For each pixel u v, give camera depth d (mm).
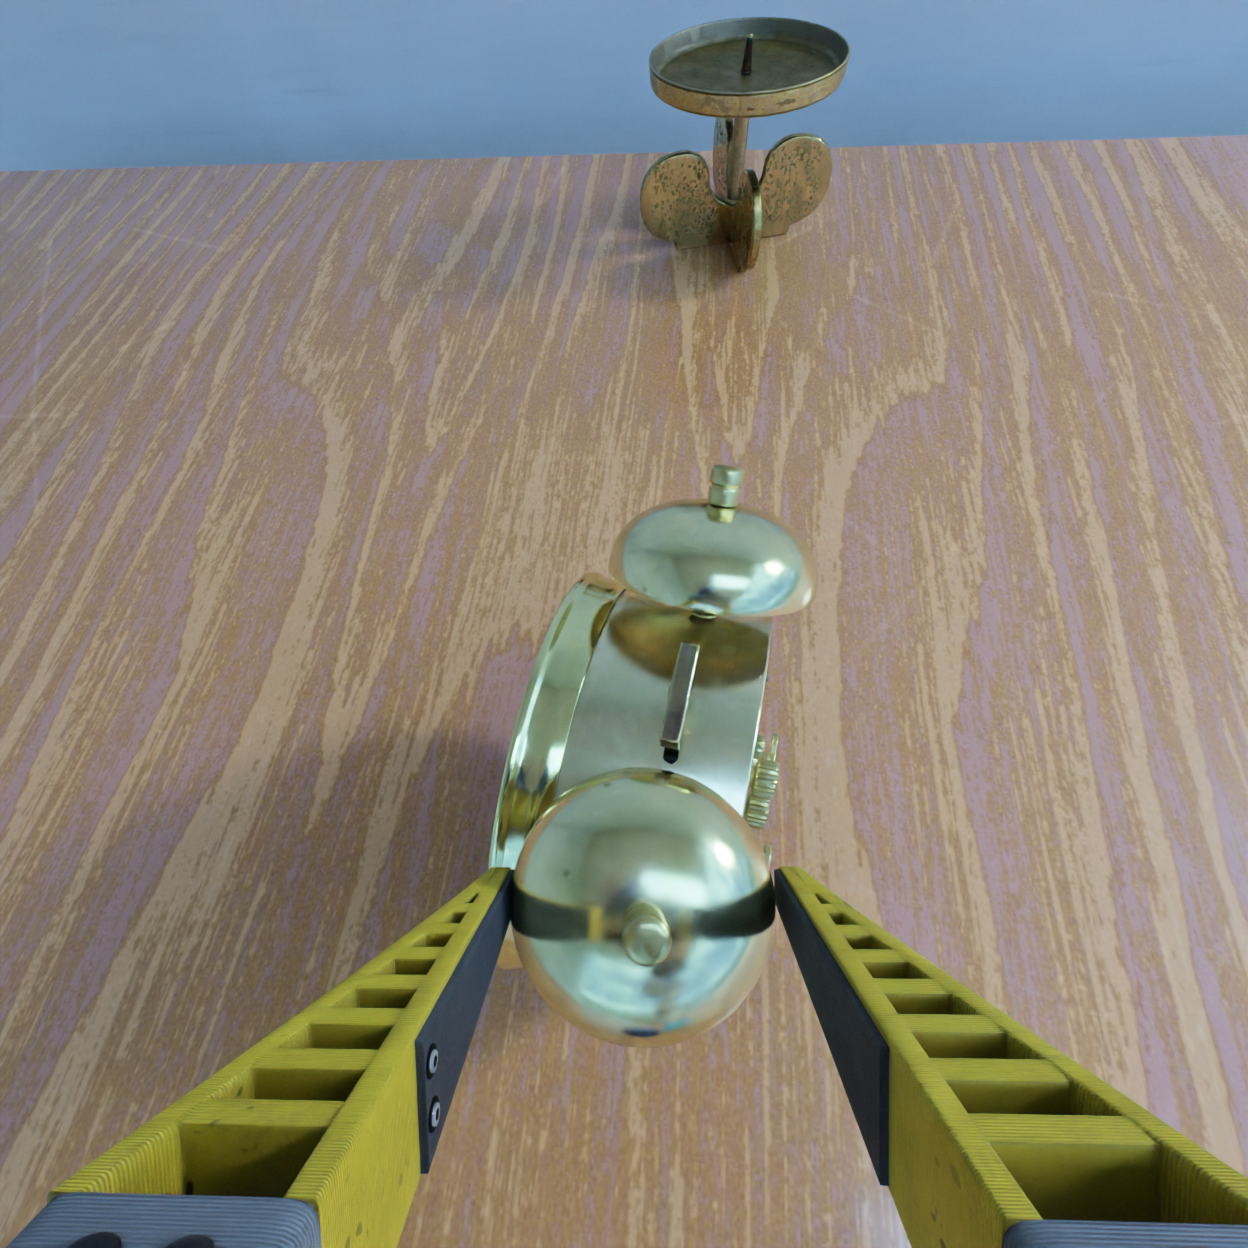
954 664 282
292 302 445
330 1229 57
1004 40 503
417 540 337
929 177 457
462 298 432
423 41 542
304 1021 82
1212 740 258
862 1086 82
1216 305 374
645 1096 217
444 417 380
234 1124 65
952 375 364
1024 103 534
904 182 456
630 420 367
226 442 384
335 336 423
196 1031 237
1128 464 325
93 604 334
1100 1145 60
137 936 254
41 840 276
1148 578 294
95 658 318
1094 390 351
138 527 357
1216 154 444
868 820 254
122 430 396
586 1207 205
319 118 597
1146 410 341
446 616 314
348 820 270
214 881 262
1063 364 361
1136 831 244
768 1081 216
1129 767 255
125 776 287
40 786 288
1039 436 338
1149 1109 205
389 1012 84
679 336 397
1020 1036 76
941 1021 79
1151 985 221
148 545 350
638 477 346
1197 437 330
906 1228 72
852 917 109
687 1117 213
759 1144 209
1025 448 335
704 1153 209
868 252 422
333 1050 76
